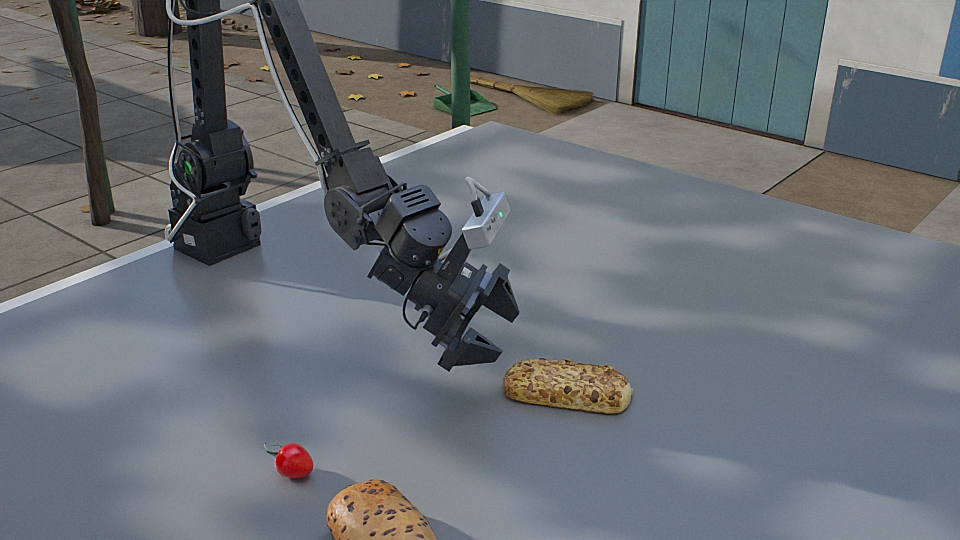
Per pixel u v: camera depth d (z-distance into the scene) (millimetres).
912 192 3793
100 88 4971
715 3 4304
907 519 929
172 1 1233
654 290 1338
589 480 978
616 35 4675
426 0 5388
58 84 5031
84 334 1227
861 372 1157
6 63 5387
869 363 1175
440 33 5410
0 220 3509
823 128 4178
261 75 5211
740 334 1234
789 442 1035
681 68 4531
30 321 1255
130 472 986
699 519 928
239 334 1229
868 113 4024
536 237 1489
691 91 4541
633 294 1328
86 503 944
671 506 944
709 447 1027
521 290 1336
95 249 3300
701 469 994
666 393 1116
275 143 4248
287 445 972
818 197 3744
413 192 1055
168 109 4668
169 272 1380
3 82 5059
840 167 4031
